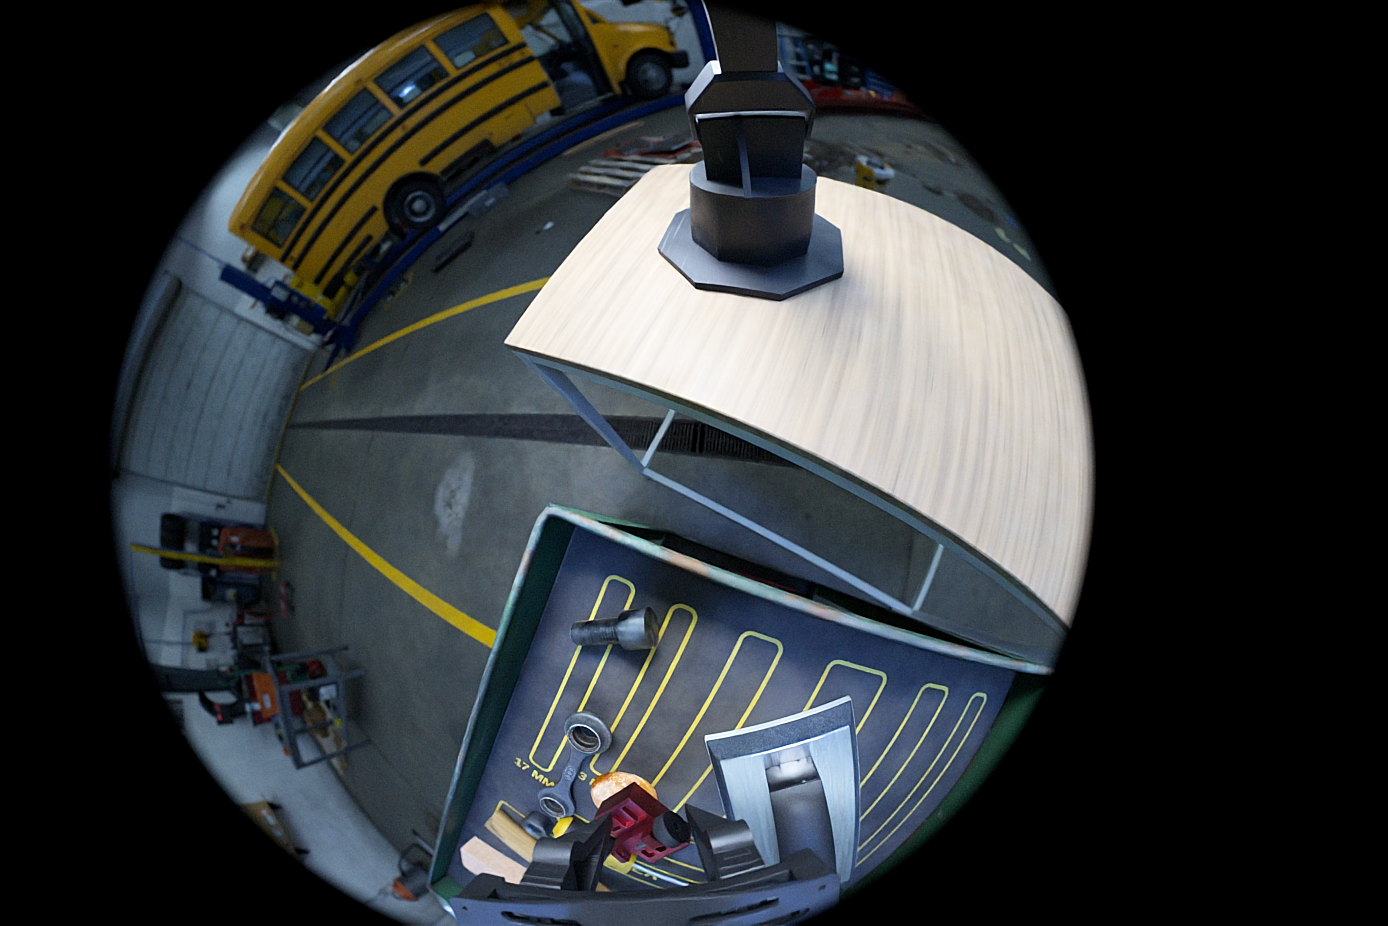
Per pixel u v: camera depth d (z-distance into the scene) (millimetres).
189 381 2219
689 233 246
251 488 4074
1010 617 351
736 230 182
